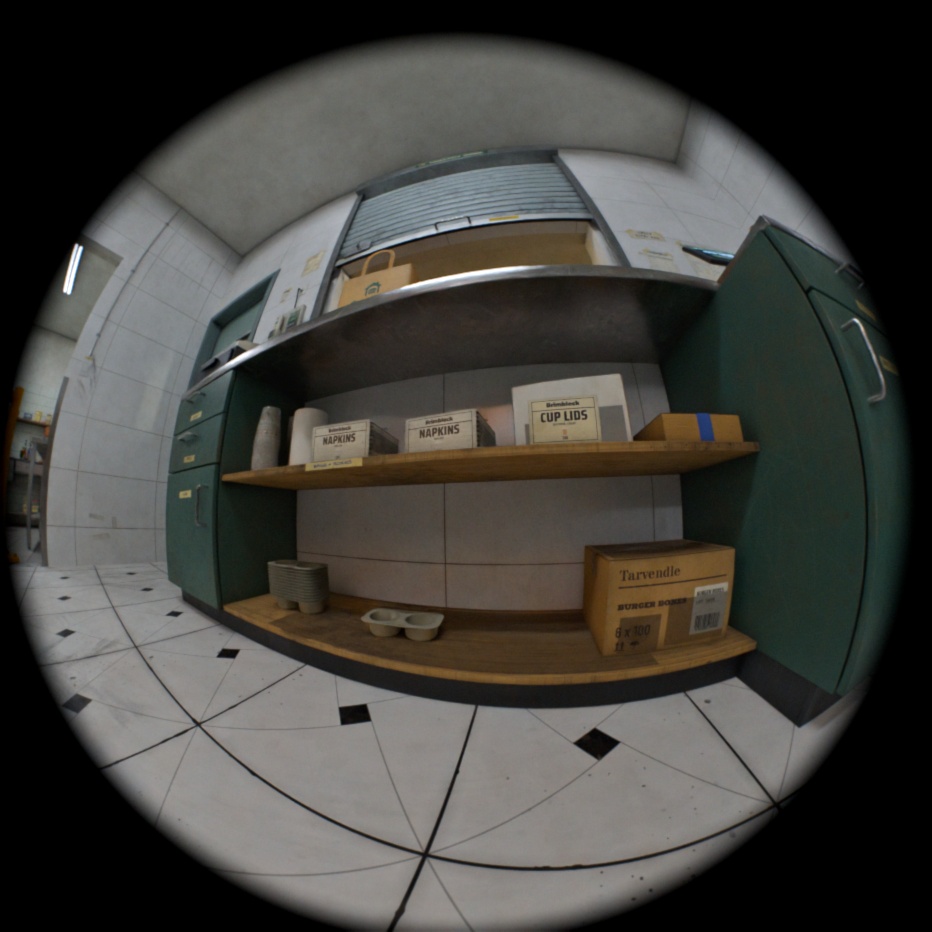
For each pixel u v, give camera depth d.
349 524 0.900
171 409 1.304
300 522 0.957
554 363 0.787
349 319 0.553
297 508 0.967
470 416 0.527
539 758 0.279
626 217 0.754
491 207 0.881
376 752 0.295
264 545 0.791
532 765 0.266
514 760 0.282
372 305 0.519
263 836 0.087
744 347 0.312
